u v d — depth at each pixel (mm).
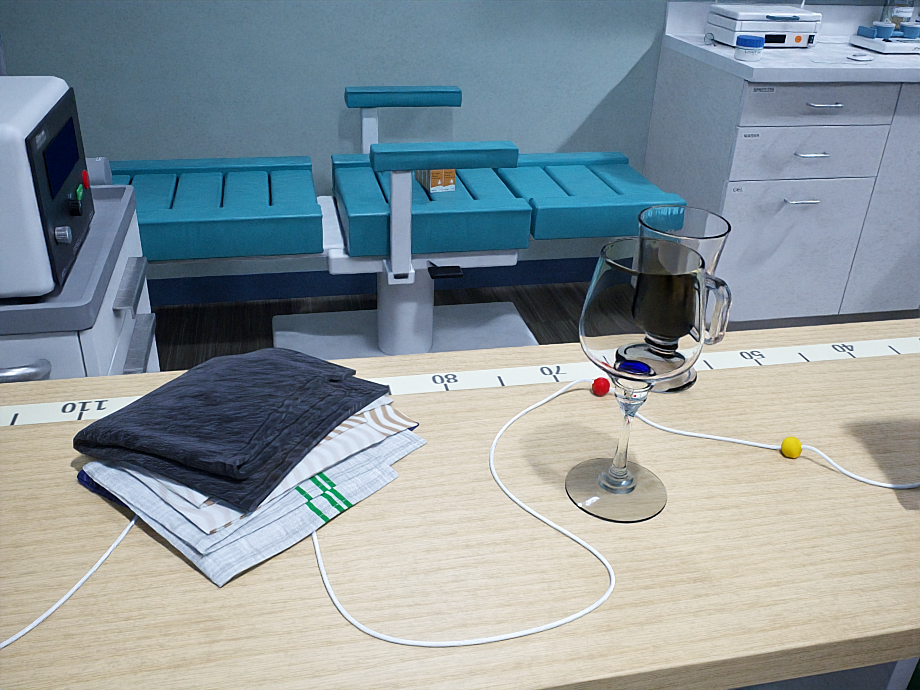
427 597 518
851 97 2425
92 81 2523
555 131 2900
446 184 2323
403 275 2130
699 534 577
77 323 1124
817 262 2677
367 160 2507
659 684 483
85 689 450
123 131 2609
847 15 2897
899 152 2547
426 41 2669
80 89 2526
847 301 2777
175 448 577
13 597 505
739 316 2715
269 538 549
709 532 580
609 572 540
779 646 493
